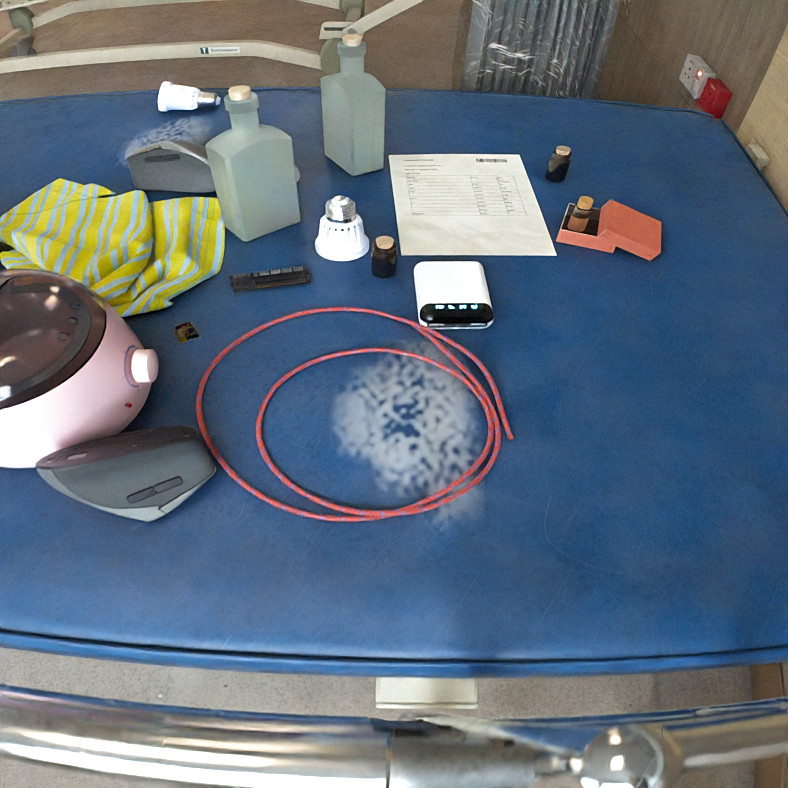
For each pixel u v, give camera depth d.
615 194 0.731
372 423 0.530
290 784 0.162
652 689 1.029
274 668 0.430
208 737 0.171
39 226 0.665
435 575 0.453
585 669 0.426
